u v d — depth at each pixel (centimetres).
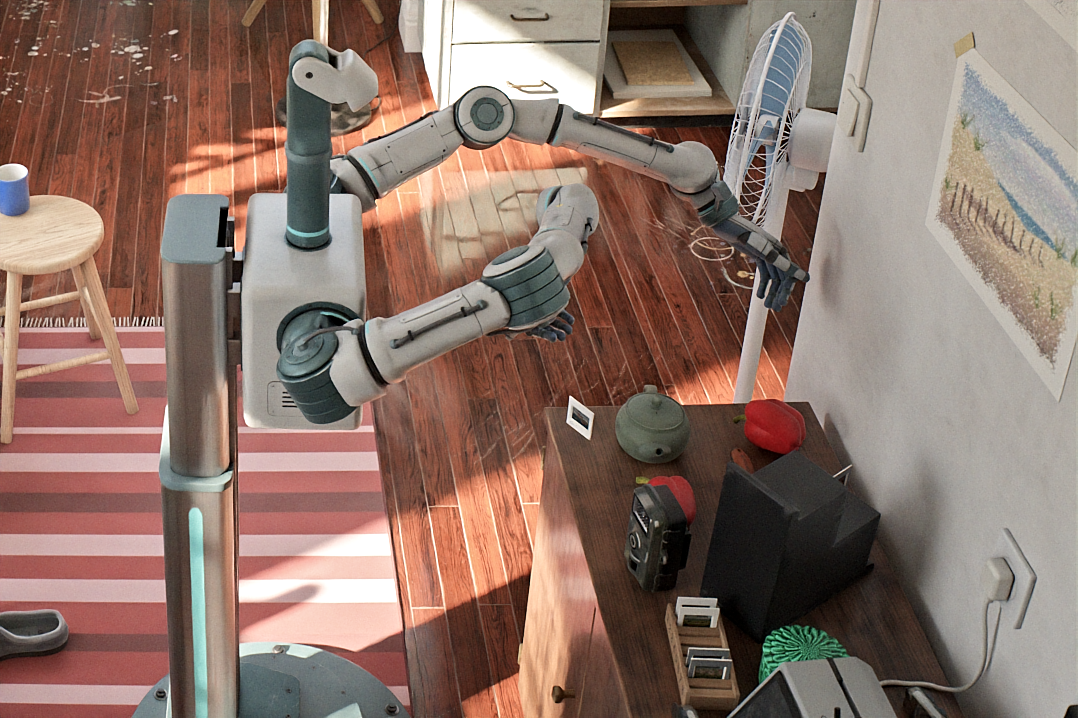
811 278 240.0
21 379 375.0
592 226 224.6
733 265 399.3
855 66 221.4
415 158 237.4
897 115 207.1
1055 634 163.9
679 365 364.7
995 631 178.0
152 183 453.9
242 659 276.4
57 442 353.7
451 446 345.1
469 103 237.2
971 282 185.2
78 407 364.4
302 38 533.1
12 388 350.6
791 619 195.0
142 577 314.7
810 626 195.0
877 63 213.5
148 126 484.4
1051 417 165.9
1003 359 177.3
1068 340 162.1
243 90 501.9
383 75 505.5
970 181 185.3
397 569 313.0
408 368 196.6
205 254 213.1
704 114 456.0
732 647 193.1
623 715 191.0
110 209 442.6
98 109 496.1
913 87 201.8
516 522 322.5
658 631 196.5
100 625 303.8
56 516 332.1
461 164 453.1
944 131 192.4
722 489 192.4
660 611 199.5
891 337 209.6
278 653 277.1
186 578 236.7
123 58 527.3
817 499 186.8
